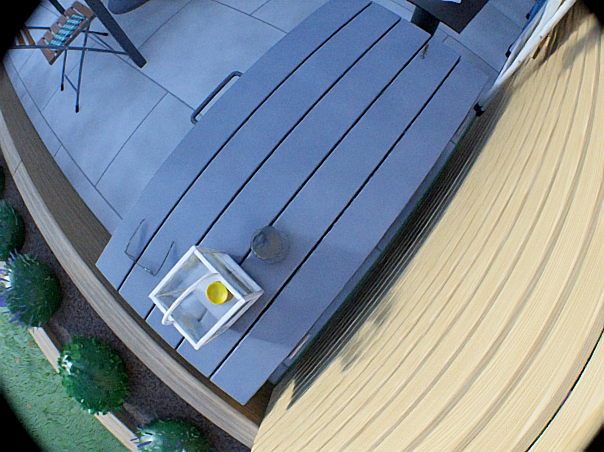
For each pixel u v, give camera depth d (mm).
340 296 1276
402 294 661
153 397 886
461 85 798
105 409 708
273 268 741
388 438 280
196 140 780
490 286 334
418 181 763
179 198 765
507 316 261
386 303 717
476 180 692
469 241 500
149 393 888
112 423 825
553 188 311
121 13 1481
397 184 763
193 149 778
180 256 746
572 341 154
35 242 953
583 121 295
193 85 1396
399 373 390
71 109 1404
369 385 446
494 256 381
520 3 1497
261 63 807
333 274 739
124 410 876
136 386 890
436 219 823
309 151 773
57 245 905
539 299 228
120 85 1410
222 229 753
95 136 1376
